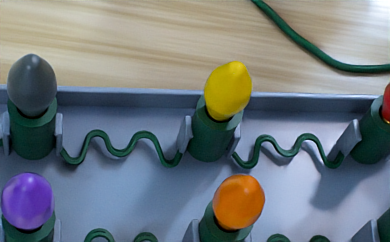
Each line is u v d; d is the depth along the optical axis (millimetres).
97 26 438
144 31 442
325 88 444
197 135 381
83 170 392
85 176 390
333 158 418
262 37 453
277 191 404
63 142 397
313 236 390
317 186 409
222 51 444
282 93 414
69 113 405
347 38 463
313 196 406
